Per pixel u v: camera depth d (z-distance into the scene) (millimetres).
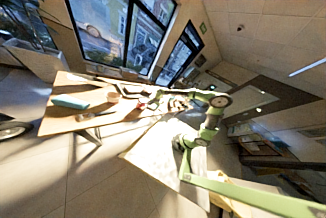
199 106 3816
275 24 1012
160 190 834
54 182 590
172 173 369
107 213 594
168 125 620
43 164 627
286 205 126
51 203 528
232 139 2728
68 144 777
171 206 781
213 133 319
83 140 853
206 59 2664
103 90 499
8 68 1062
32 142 684
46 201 525
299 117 2104
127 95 572
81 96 392
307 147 1508
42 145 697
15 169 559
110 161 825
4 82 921
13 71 1062
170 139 520
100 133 965
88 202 592
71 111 318
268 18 995
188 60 2536
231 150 2135
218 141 2179
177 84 3454
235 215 760
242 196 165
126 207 654
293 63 1409
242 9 1067
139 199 720
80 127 291
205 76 3322
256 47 1552
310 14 769
